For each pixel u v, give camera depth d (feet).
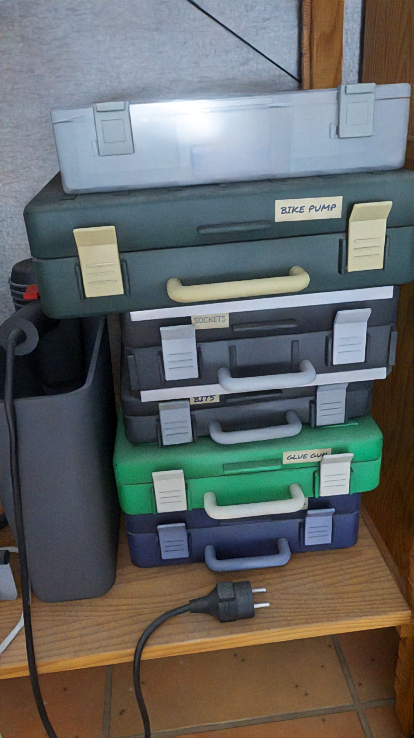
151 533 2.094
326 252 1.546
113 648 1.876
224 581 2.101
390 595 1.996
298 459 1.900
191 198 1.444
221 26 2.596
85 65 2.609
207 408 1.899
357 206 1.437
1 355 2.058
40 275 1.491
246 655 2.599
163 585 2.103
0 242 2.917
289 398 1.925
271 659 2.572
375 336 1.755
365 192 1.488
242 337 1.720
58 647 1.893
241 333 1.712
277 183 1.504
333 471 1.891
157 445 1.938
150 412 1.871
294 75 2.712
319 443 1.893
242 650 2.623
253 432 1.839
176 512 2.056
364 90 1.415
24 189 2.818
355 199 1.493
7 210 2.852
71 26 2.537
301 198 1.475
